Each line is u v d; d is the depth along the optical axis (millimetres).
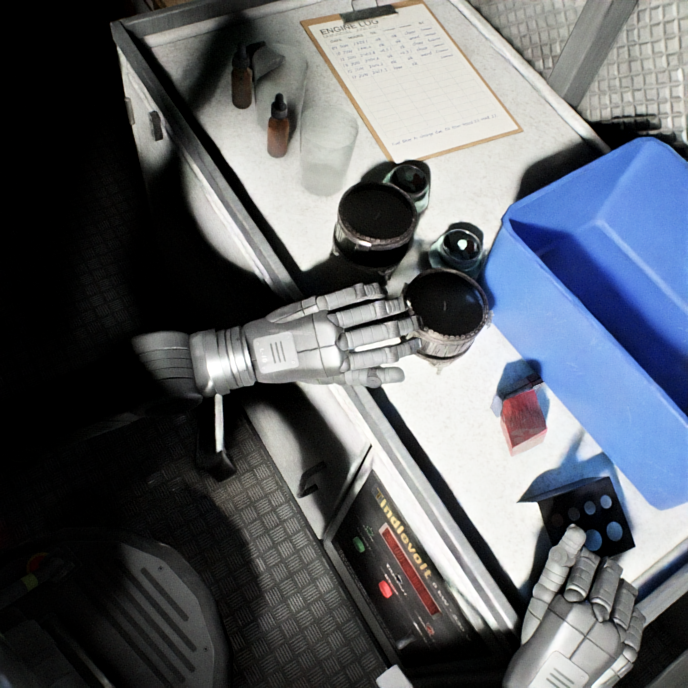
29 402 663
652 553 699
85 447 1502
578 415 746
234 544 1449
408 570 801
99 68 2062
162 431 1544
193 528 1452
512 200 907
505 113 983
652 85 942
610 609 534
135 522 1442
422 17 1062
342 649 1382
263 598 1406
